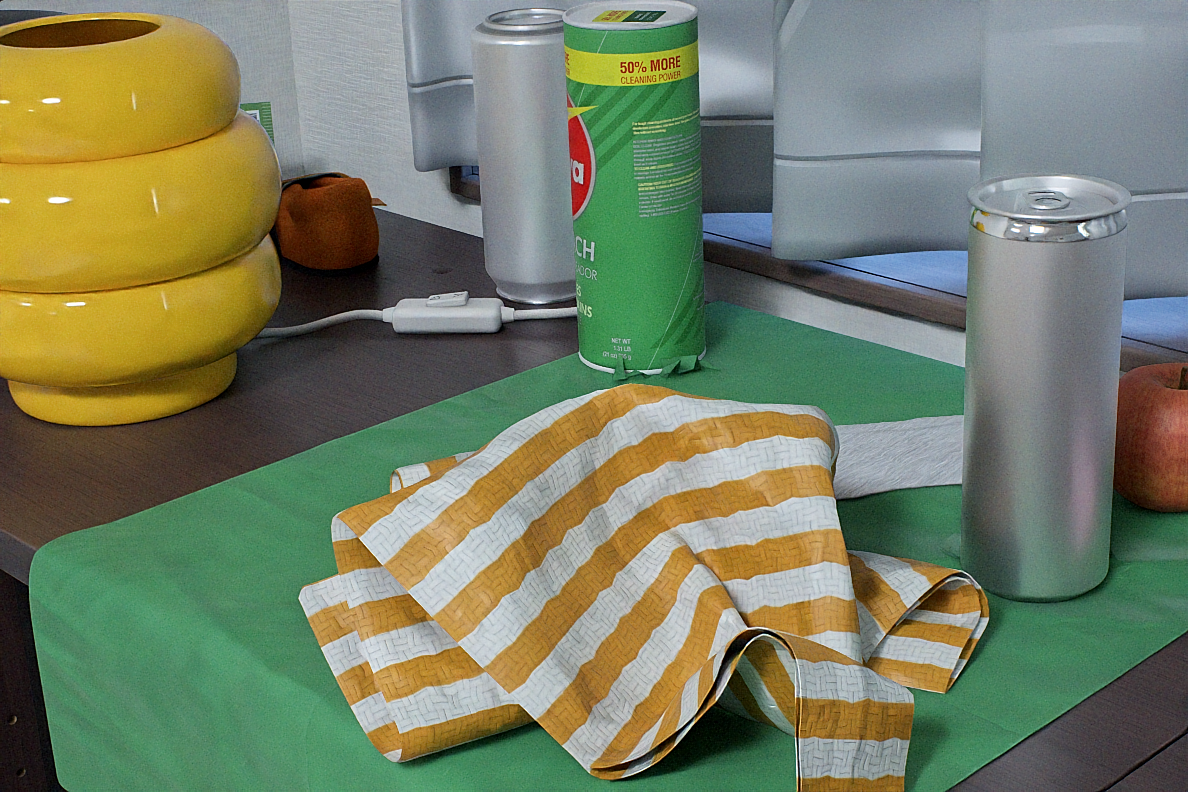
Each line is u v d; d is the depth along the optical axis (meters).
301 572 0.842
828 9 1.068
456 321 1.103
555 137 1.109
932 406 0.981
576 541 0.737
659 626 0.740
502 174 1.121
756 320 1.107
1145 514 0.860
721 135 1.188
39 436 0.997
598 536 0.746
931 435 0.937
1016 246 0.736
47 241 0.934
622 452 0.759
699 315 1.043
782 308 1.188
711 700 0.661
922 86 1.083
